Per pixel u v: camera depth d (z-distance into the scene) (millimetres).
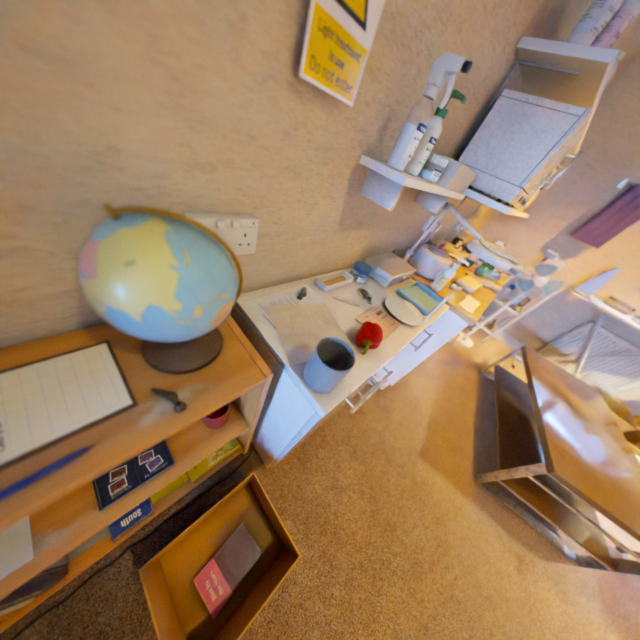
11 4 190
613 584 1132
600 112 1684
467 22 492
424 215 1123
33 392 317
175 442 624
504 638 863
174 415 356
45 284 339
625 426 1850
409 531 1009
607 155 1724
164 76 271
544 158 697
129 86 260
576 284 2064
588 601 1043
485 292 1300
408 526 1022
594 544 1083
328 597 791
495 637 857
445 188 688
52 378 336
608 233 1747
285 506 930
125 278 232
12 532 439
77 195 295
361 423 1311
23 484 253
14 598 477
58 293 358
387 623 793
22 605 549
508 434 1413
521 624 908
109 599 651
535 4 587
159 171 332
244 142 377
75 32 217
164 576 701
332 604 783
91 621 619
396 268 948
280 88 356
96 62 235
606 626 997
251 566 767
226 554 768
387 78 464
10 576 407
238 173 406
